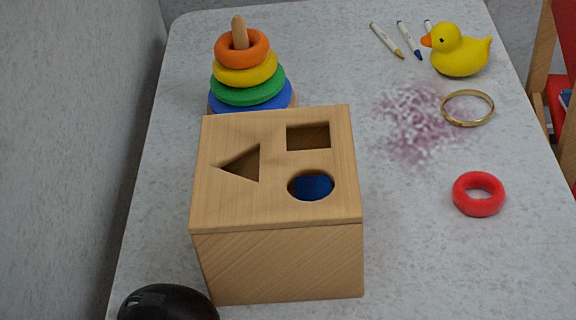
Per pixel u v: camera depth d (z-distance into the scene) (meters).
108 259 0.723
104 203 0.724
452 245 0.607
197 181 0.541
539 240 0.602
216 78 0.726
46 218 0.572
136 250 0.639
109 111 0.765
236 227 0.504
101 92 0.742
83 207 0.660
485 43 0.771
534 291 0.562
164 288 0.557
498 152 0.691
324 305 0.572
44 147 0.579
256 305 0.579
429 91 0.777
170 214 0.670
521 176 0.662
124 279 0.614
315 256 0.530
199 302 0.550
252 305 0.579
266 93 0.721
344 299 0.575
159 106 0.806
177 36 0.922
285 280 0.553
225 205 0.518
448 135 0.718
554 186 0.648
